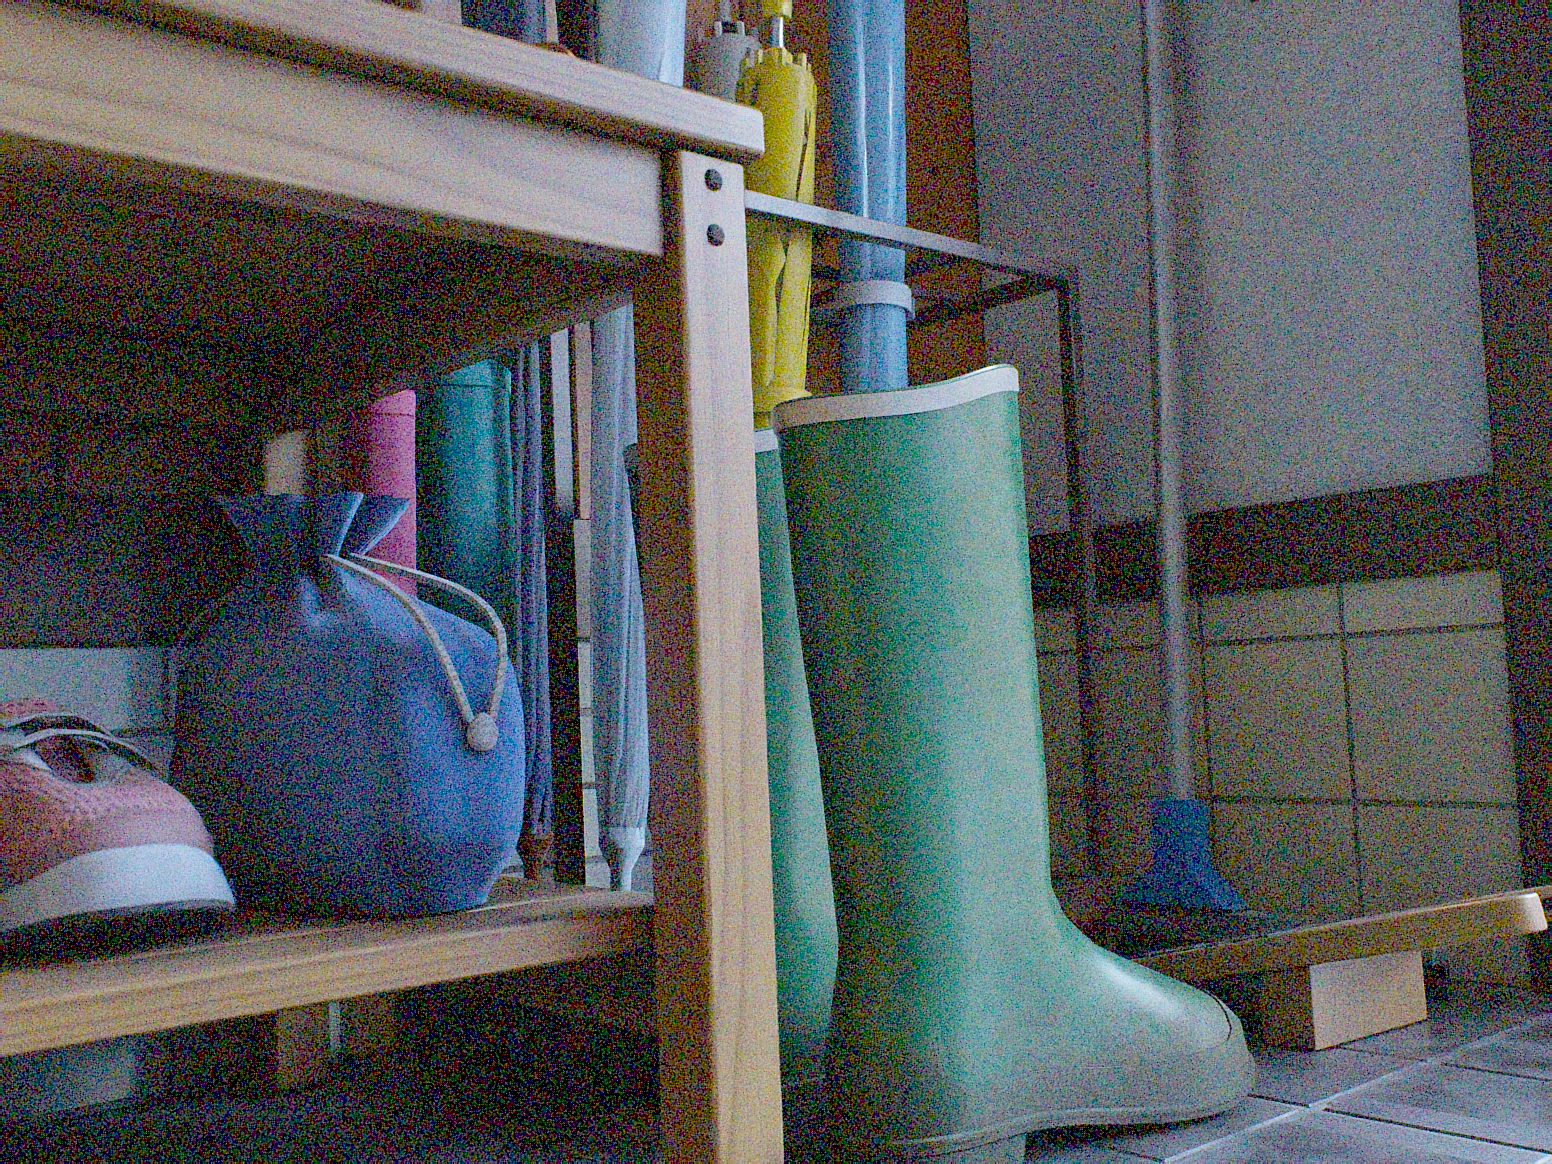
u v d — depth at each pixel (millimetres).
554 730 790
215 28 456
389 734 558
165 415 828
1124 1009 697
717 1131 543
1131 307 1222
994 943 657
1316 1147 671
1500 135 988
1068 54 1274
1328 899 1081
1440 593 1023
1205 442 1169
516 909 583
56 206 607
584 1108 774
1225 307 1157
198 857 516
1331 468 1090
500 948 535
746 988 556
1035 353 1296
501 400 810
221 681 633
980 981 650
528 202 530
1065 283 1086
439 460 792
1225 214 1158
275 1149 739
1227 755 1144
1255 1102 748
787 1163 680
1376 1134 688
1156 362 1137
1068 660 1258
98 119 438
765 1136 556
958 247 1011
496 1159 712
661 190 568
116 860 492
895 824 638
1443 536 1016
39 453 830
